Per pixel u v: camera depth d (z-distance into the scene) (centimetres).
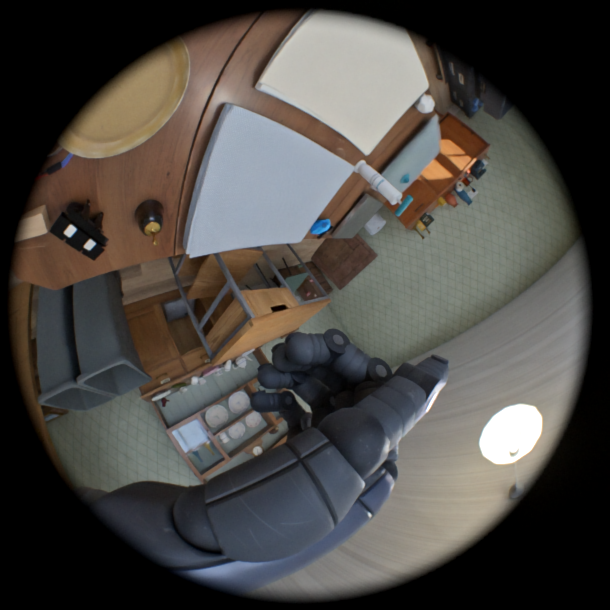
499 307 158.8
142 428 117.8
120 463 83.8
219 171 32.3
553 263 85.6
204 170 30.8
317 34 10.6
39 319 30.8
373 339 310.3
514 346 96.7
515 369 79.8
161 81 10.4
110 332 54.0
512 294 141.9
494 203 129.0
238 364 195.4
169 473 107.5
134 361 68.6
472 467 53.0
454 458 69.6
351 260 287.4
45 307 34.7
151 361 124.6
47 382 25.3
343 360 8.1
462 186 134.8
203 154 29.7
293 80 20.8
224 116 23.2
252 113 24.0
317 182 53.7
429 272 219.5
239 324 93.1
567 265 59.7
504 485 26.0
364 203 85.3
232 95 20.7
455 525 27.9
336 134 42.7
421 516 47.2
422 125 49.5
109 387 63.1
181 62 8.9
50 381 26.6
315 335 8.6
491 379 98.1
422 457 91.5
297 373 10.4
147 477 92.3
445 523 33.1
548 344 57.9
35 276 14.1
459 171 121.8
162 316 148.8
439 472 68.7
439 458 79.3
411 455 101.1
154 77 8.9
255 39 10.3
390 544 39.5
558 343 47.5
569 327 40.7
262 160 36.0
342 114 33.7
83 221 17.1
